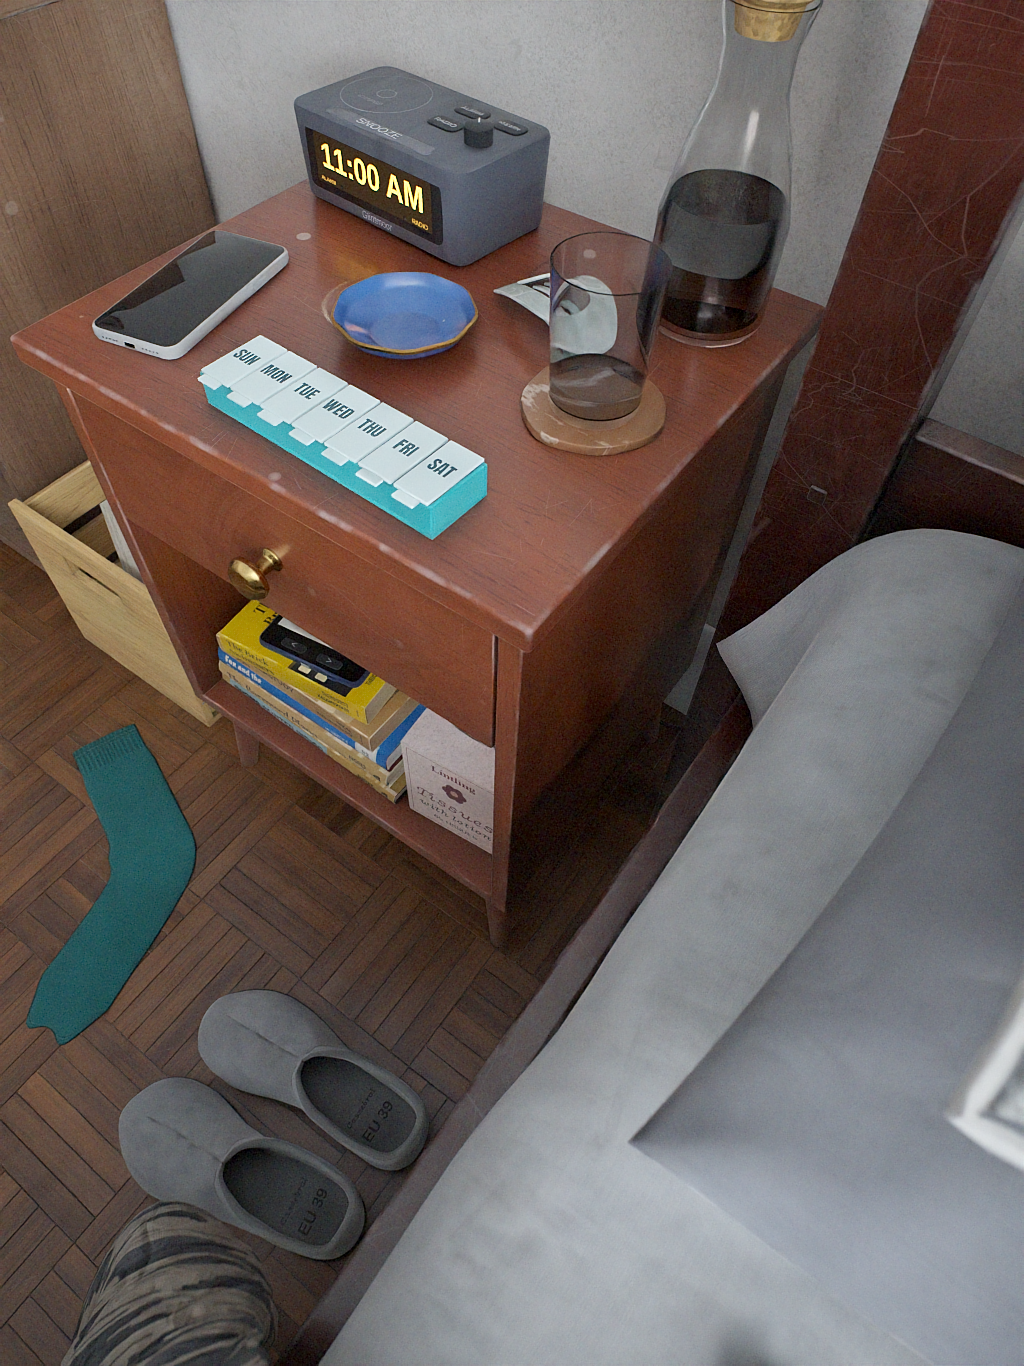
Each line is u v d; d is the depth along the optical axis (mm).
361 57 805
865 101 593
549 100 726
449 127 650
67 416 1026
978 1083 139
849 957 280
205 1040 861
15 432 981
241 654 851
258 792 1075
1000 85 392
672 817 631
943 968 263
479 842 849
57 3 796
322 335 617
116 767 1083
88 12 823
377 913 989
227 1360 299
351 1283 462
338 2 780
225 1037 854
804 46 592
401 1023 920
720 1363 284
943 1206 230
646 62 660
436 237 659
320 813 1061
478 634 521
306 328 622
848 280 492
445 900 1001
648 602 699
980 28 383
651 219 744
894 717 440
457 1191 336
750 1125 257
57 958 944
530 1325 290
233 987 936
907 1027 256
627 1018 359
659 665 865
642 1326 290
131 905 981
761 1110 258
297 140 918
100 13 832
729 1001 355
